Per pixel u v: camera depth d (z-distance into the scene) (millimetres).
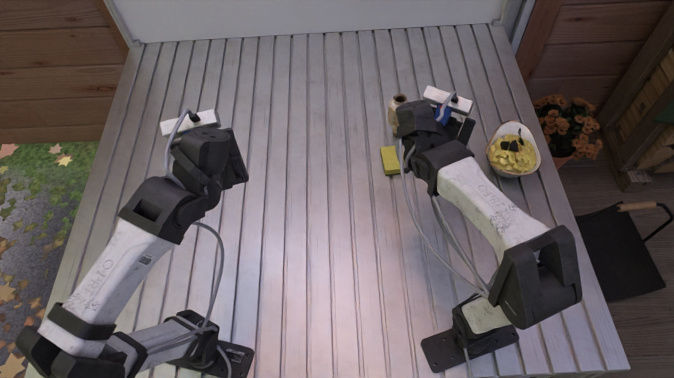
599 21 1783
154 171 1216
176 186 624
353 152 1227
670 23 1646
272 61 1438
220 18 1443
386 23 1485
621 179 2030
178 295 1022
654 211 1977
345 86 1366
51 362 572
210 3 1396
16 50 1834
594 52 1914
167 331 755
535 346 934
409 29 1499
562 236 567
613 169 2089
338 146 1240
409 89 1348
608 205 2002
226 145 653
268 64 1430
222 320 987
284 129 1280
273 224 1114
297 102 1336
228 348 944
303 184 1175
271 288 1023
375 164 1202
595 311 969
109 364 582
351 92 1350
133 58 1469
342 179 1180
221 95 1363
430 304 1002
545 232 577
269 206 1143
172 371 933
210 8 1411
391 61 1418
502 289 608
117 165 1232
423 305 990
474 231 1083
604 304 976
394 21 1480
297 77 1394
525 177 1163
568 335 949
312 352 944
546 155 1198
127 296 594
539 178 1174
